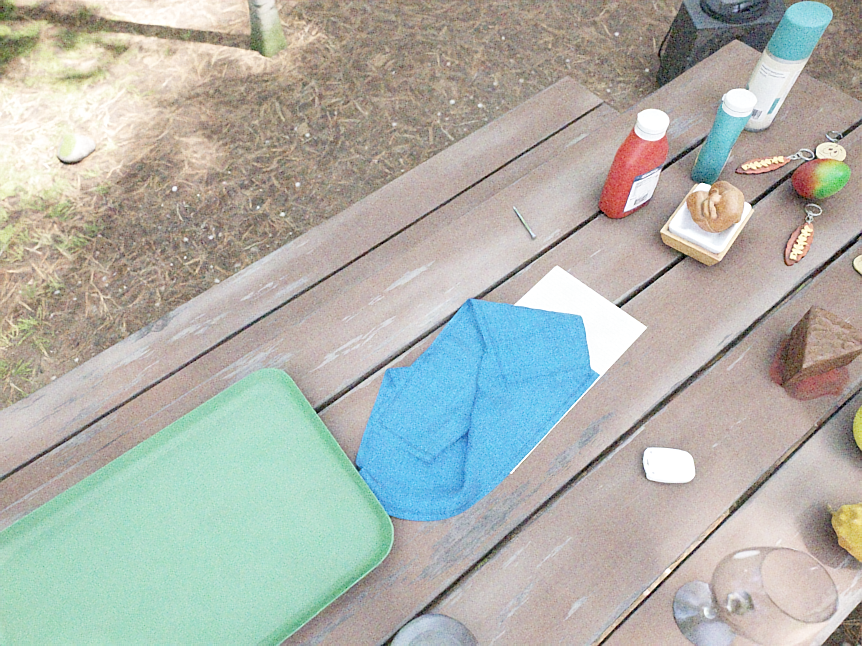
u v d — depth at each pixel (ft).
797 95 3.850
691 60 7.074
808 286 3.132
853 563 2.470
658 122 2.947
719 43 7.203
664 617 2.384
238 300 4.475
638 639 2.349
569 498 2.625
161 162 7.205
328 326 3.107
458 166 5.093
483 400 2.803
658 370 2.919
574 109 5.390
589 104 5.416
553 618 2.394
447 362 2.942
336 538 2.567
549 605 2.418
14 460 3.910
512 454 2.718
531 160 5.097
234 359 4.224
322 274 4.571
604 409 2.826
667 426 2.776
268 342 3.071
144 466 2.757
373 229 4.778
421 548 2.541
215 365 4.205
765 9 6.607
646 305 3.107
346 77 7.878
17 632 2.444
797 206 3.400
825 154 3.569
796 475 2.647
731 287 3.144
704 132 3.718
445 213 4.837
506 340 2.975
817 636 2.347
